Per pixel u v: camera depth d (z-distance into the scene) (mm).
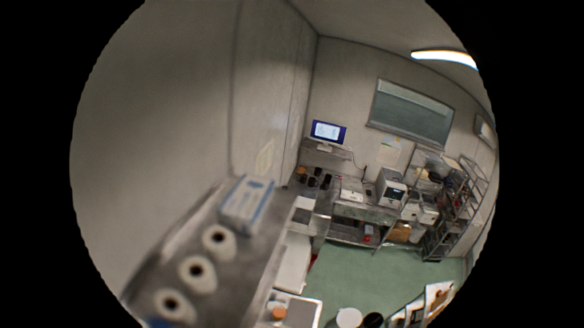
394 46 1377
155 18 222
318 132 2341
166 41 290
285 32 940
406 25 659
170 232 462
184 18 301
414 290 1813
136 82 263
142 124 314
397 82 1916
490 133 1369
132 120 284
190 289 346
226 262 459
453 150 1990
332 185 2408
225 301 362
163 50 295
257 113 907
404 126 4191
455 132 1878
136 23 179
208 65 463
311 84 2237
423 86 1815
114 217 266
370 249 2521
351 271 2195
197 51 399
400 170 2386
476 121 1603
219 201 656
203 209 610
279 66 1018
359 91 2113
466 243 1949
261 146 1088
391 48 1537
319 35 1928
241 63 627
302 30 1258
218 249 424
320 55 2043
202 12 343
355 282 2046
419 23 522
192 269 380
